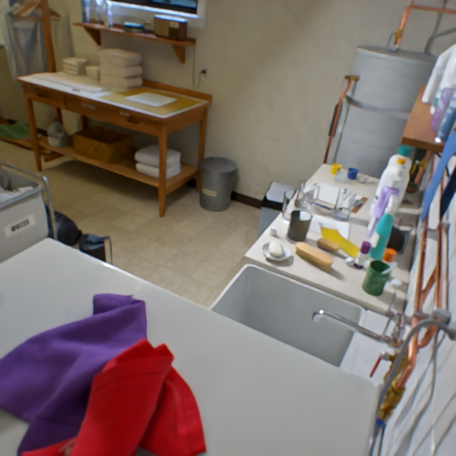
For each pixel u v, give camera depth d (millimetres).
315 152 3248
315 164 3295
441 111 1134
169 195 3778
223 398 540
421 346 779
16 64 3759
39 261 746
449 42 2520
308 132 3200
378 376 1100
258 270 1479
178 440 472
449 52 1472
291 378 581
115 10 3495
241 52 3160
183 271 2803
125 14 3467
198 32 3249
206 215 3527
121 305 661
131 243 3026
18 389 502
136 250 2955
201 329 644
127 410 454
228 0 3027
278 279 1453
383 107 2280
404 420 808
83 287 698
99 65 3856
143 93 3388
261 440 495
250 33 3061
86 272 734
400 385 728
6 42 3626
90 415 465
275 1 2879
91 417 462
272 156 3442
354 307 1356
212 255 3010
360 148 2448
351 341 1357
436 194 1580
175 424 488
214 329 647
